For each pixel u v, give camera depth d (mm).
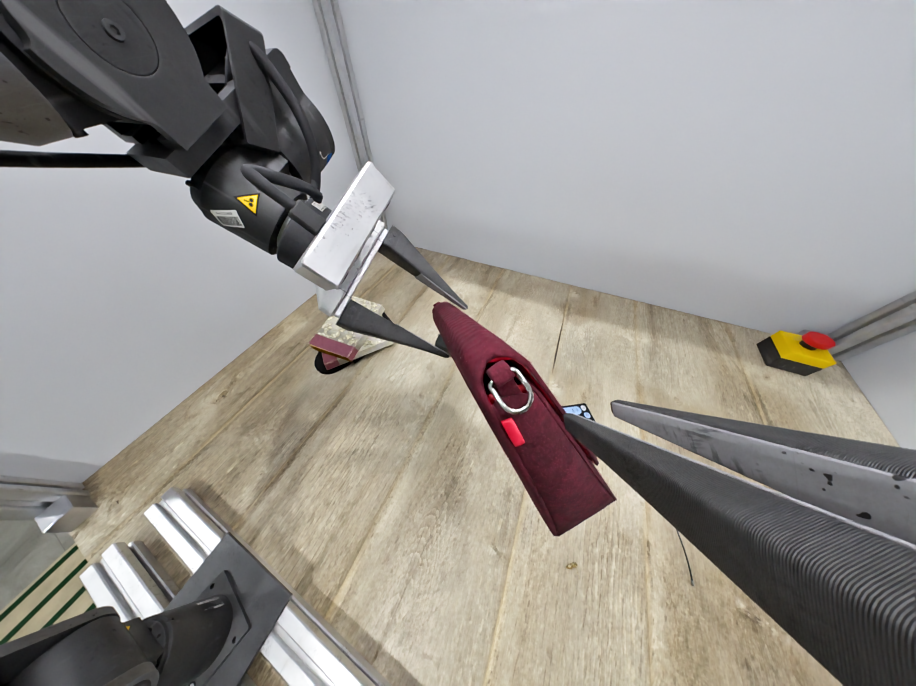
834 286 471
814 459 55
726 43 345
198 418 491
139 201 378
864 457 50
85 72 92
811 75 333
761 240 471
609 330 602
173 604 290
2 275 300
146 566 335
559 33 405
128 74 101
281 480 412
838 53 315
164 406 491
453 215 737
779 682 265
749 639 285
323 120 186
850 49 310
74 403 384
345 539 358
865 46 305
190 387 521
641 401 480
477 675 275
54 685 166
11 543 923
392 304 696
